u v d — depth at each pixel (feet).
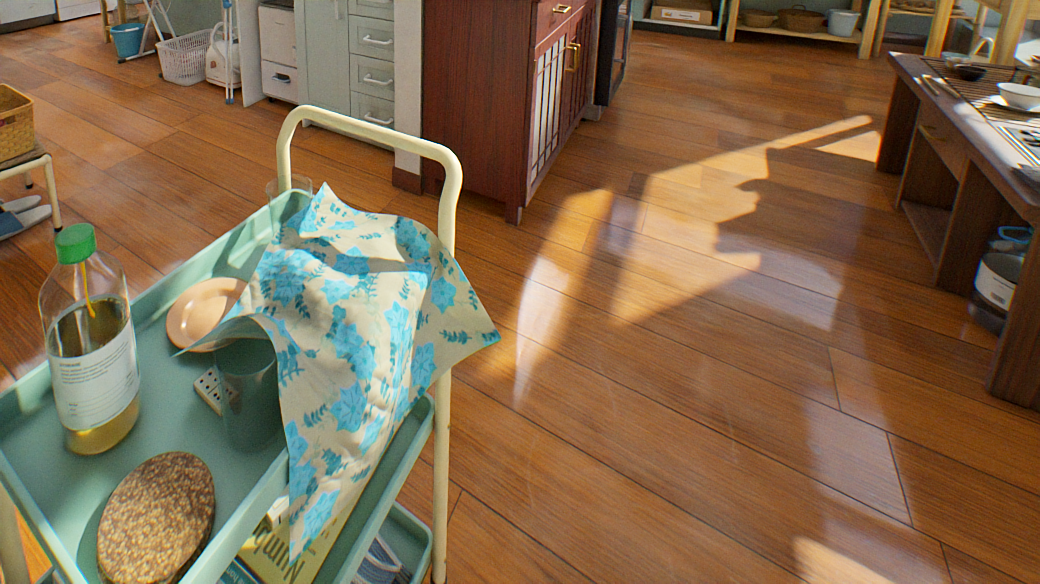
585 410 3.660
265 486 1.365
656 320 4.396
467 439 3.486
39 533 1.278
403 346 1.912
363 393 1.641
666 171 6.637
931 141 5.136
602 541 2.933
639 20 12.716
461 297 2.099
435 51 5.785
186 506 1.386
